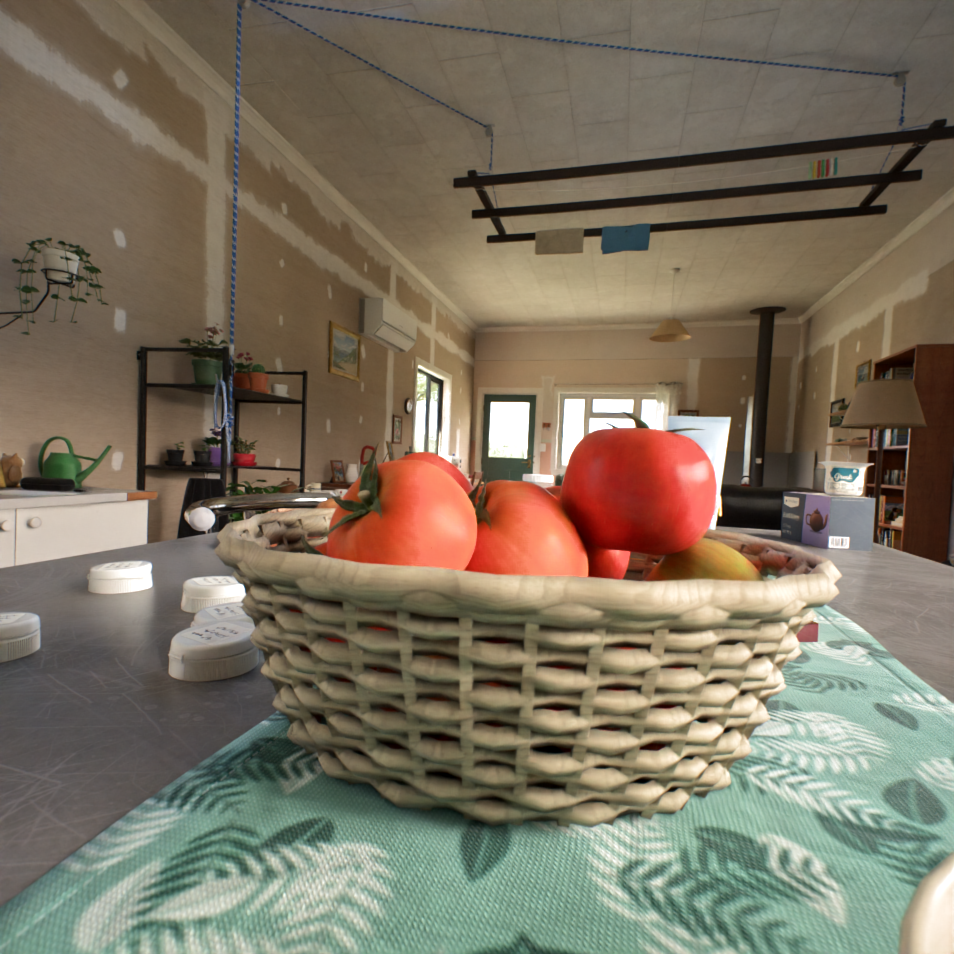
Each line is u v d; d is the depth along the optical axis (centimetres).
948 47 271.3
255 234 348.4
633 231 354.2
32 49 221.3
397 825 18.1
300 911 14.7
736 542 27.3
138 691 27.4
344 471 468.7
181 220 292.8
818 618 46.2
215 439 296.5
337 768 19.7
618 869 16.7
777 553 24.5
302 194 395.1
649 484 20.3
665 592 15.3
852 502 88.5
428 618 16.1
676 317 748.4
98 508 200.8
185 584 41.0
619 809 18.1
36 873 15.9
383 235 509.0
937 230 427.7
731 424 763.0
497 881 16.0
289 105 330.0
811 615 20.0
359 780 19.6
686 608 15.6
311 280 409.3
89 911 14.6
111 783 20.1
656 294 651.5
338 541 18.0
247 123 338.9
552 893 15.7
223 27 274.1
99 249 250.0
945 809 20.7
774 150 267.3
